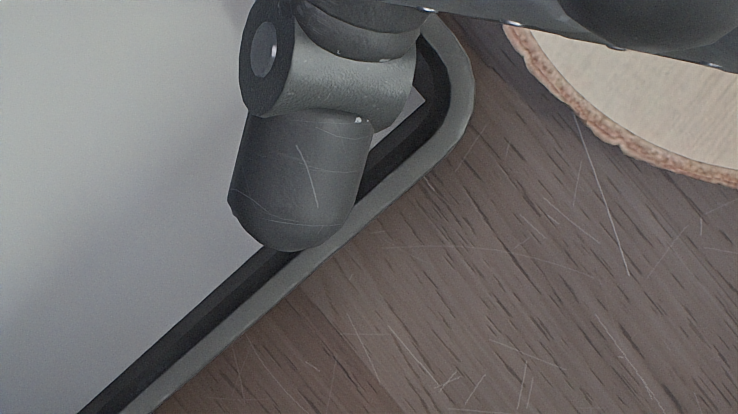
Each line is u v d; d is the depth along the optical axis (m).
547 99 0.387
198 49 0.411
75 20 0.421
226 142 0.414
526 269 0.399
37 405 0.452
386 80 0.196
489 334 0.406
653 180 0.382
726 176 0.365
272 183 0.201
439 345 0.411
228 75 0.409
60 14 0.422
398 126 0.398
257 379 0.432
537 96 0.388
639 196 0.385
